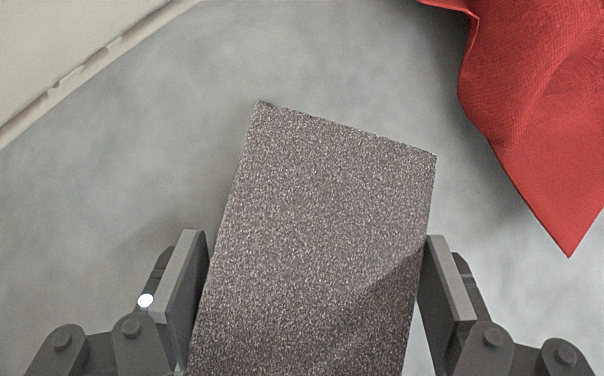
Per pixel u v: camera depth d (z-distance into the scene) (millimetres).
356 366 109
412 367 134
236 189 123
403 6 174
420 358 135
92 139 156
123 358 81
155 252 144
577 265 143
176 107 160
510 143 132
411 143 156
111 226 147
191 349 110
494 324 88
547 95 149
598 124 153
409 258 117
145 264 143
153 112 159
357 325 112
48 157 154
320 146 126
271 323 112
